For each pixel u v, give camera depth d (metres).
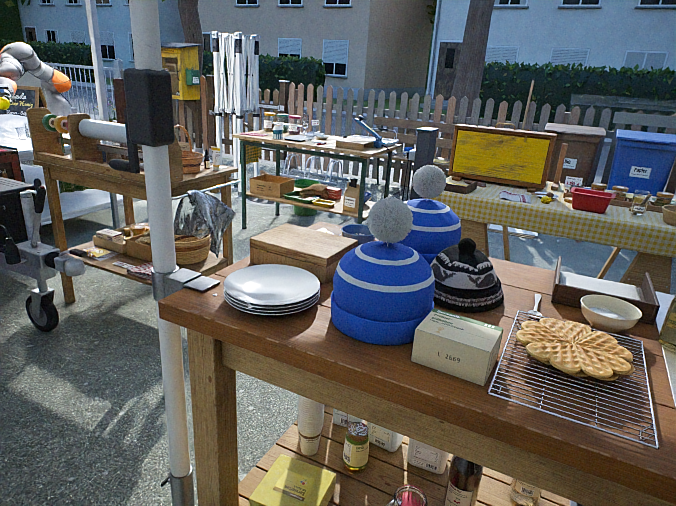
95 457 1.703
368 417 0.858
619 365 0.742
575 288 1.009
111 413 1.915
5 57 3.609
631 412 0.674
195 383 1.017
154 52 0.883
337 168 6.055
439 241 1.129
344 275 0.845
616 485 0.686
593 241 2.204
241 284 0.968
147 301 2.801
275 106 6.334
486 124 5.236
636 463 0.613
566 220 2.225
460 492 1.130
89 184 2.348
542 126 4.992
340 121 6.007
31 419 1.859
